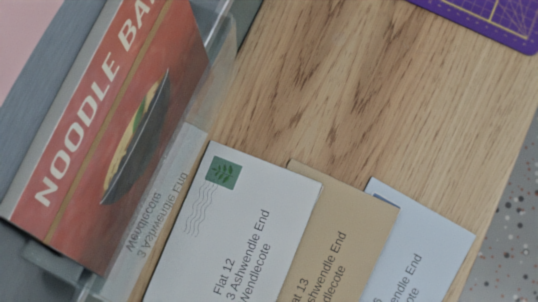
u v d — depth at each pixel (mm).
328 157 900
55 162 433
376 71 919
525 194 1789
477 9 931
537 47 923
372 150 902
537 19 930
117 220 561
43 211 443
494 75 920
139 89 503
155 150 578
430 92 915
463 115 910
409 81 917
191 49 563
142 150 553
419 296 869
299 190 886
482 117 910
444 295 870
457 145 904
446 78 918
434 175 897
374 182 892
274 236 876
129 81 482
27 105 391
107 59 442
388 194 890
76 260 518
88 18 418
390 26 930
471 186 895
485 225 887
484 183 896
